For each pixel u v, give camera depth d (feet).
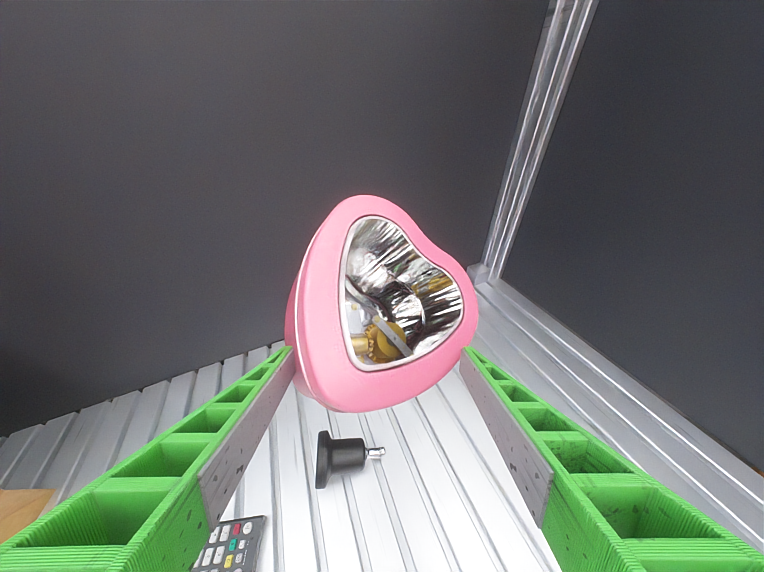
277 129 0.894
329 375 0.271
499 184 1.483
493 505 0.886
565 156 1.225
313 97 0.881
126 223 0.882
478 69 1.049
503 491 0.921
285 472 0.995
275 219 1.079
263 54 0.770
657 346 1.101
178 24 0.673
